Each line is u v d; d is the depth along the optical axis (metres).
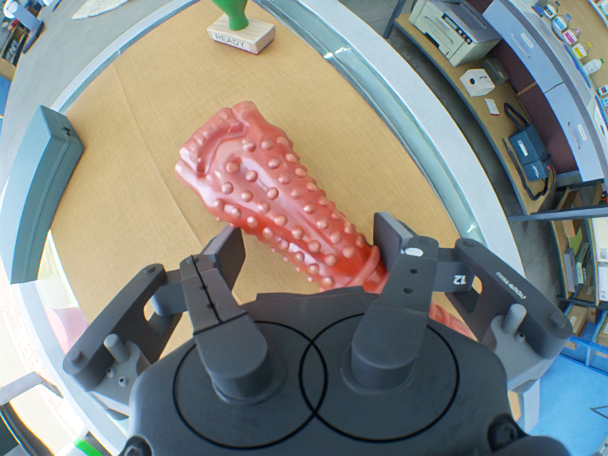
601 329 0.566
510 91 0.934
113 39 0.144
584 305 0.794
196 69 0.142
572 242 0.975
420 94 0.151
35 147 0.091
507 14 0.381
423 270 0.056
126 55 0.140
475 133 1.117
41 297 0.984
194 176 0.104
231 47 0.144
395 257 0.094
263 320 0.054
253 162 0.103
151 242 0.138
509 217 1.084
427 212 0.145
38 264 0.129
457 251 0.075
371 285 0.104
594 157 0.378
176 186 0.140
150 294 0.068
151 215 0.139
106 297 0.135
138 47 0.141
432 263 0.059
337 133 0.144
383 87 0.159
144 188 0.139
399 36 1.121
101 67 0.147
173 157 0.140
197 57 0.142
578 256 0.960
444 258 0.078
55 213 0.134
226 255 0.100
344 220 0.112
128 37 0.144
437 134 0.151
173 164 0.140
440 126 0.151
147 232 0.138
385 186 0.144
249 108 0.105
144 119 0.140
